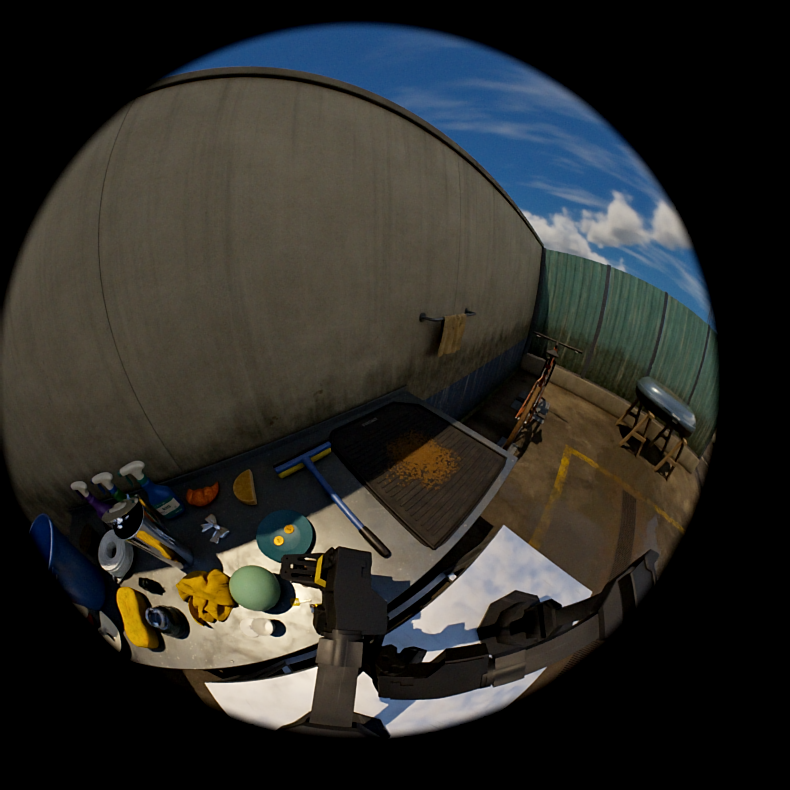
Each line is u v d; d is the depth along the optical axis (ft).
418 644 0.686
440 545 1.410
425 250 2.689
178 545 1.021
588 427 5.392
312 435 2.755
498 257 4.134
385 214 2.087
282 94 0.665
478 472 2.075
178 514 1.458
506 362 7.796
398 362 3.327
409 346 3.331
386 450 2.480
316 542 1.504
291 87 0.624
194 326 1.506
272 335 2.004
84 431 0.926
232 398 1.993
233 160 0.978
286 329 2.067
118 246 0.749
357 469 2.244
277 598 0.896
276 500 1.867
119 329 1.041
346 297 2.316
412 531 1.568
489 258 3.871
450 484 1.987
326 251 1.938
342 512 1.789
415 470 2.190
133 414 1.336
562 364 8.002
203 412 1.839
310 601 1.014
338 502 1.772
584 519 2.560
